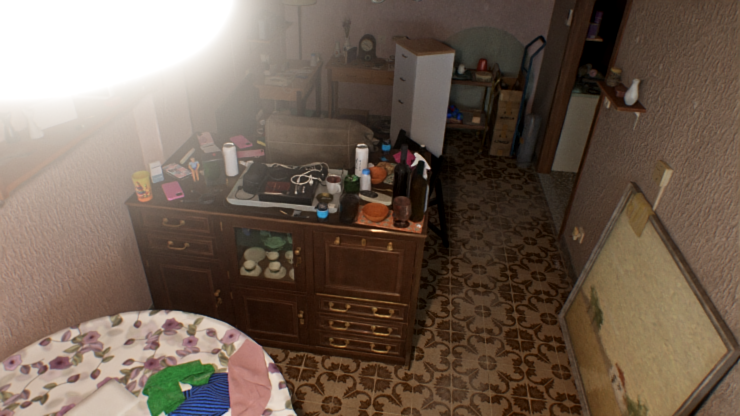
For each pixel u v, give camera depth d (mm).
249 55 4137
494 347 2830
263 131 3932
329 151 2548
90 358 1764
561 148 4531
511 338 2890
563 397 2557
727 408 1641
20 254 1880
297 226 2269
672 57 2271
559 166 4627
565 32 4131
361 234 2241
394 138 4449
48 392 1639
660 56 2392
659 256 2153
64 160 2072
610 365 2361
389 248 2218
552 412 2481
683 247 2026
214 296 2590
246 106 3534
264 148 2834
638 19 2688
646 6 2600
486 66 4707
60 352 1781
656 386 1976
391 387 2583
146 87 2226
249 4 4011
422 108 4051
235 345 1837
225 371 1739
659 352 2006
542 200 4196
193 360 1774
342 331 2590
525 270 3414
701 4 2059
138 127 2589
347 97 5388
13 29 211
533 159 4790
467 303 3126
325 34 5062
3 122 1739
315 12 4960
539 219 3951
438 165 3156
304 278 2431
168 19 259
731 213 1735
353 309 2498
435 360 2740
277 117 2568
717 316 1713
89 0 219
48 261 2036
